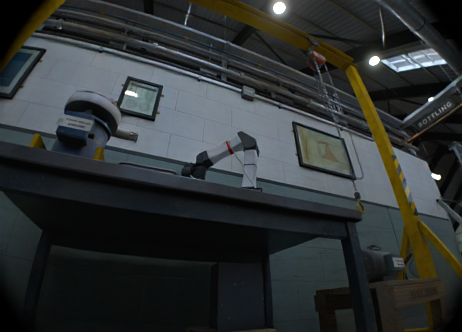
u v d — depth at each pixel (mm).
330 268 1540
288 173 1805
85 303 932
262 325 610
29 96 1247
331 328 990
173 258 1060
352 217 756
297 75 2695
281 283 1350
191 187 572
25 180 447
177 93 1736
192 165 1125
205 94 1853
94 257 1034
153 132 1488
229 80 2278
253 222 628
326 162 2046
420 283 898
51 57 1435
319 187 1873
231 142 1122
